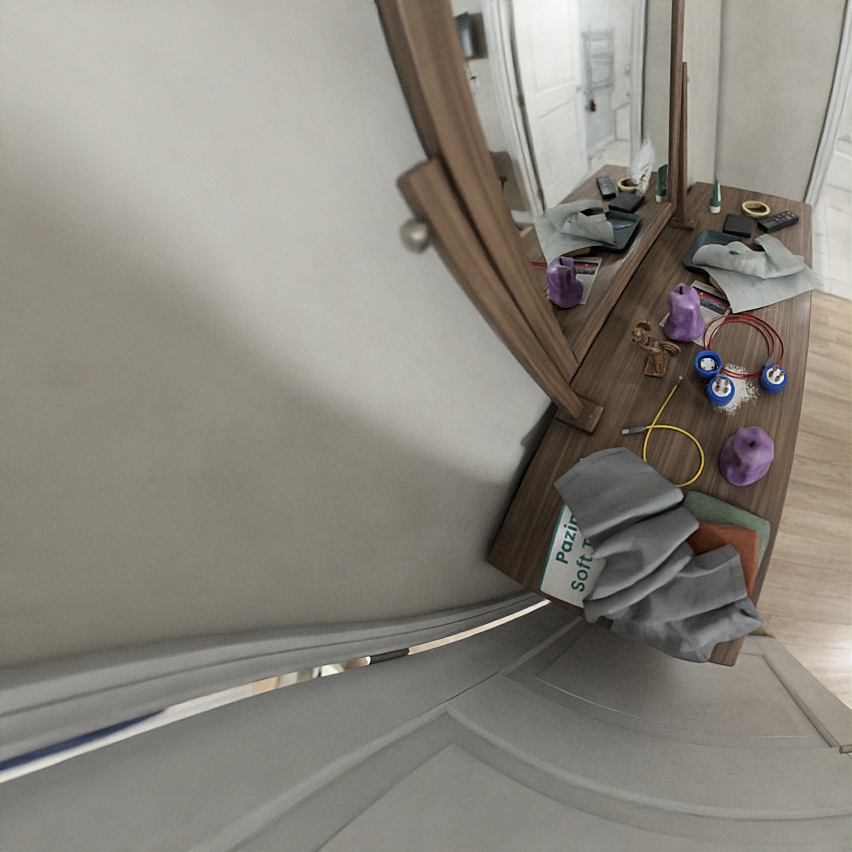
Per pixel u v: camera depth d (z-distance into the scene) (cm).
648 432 54.8
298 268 10.7
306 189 9.0
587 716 26.3
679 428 55.6
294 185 7.8
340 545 15.6
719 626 30.8
